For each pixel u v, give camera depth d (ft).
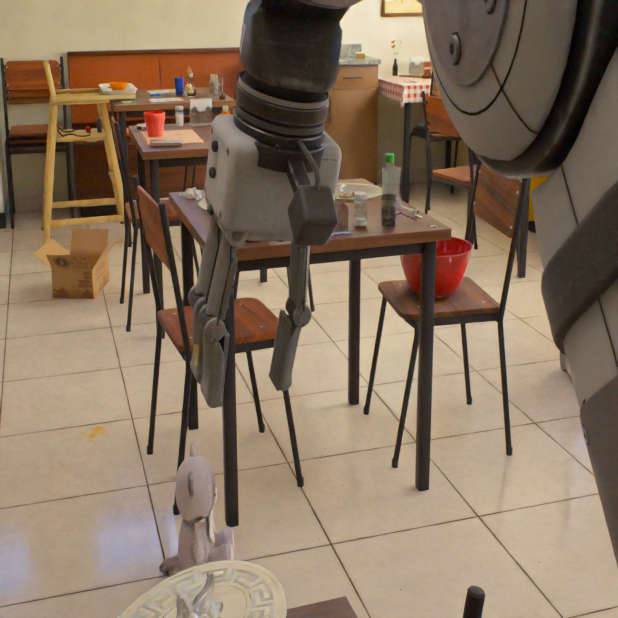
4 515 9.841
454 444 11.304
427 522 9.691
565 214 0.759
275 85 1.882
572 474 10.616
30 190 22.702
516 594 8.559
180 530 8.843
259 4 1.867
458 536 9.448
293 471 10.699
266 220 2.013
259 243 9.035
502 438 11.447
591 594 8.556
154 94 20.199
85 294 16.445
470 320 10.686
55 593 8.592
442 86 0.891
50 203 19.237
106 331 14.945
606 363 0.723
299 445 11.292
